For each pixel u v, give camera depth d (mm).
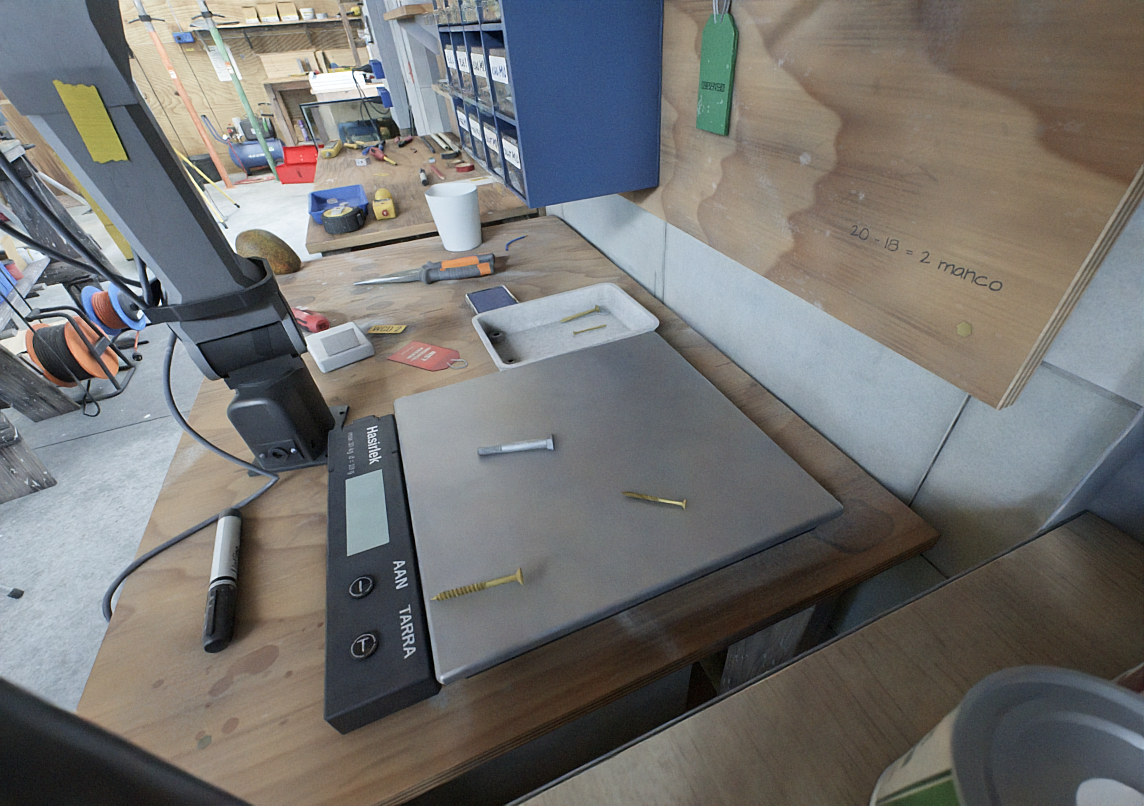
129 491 1700
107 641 353
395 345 661
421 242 972
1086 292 268
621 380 496
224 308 387
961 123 284
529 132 521
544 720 297
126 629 360
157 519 442
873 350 408
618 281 778
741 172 468
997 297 293
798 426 489
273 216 4226
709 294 613
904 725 209
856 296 386
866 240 364
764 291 514
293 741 296
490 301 724
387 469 429
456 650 291
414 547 369
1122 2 213
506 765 662
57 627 1312
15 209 2645
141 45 4849
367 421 484
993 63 261
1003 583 256
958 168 292
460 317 713
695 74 488
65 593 1393
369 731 298
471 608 312
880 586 482
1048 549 270
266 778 282
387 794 273
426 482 400
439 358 626
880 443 430
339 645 308
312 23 5208
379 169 1505
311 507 442
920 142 308
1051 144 249
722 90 449
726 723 213
